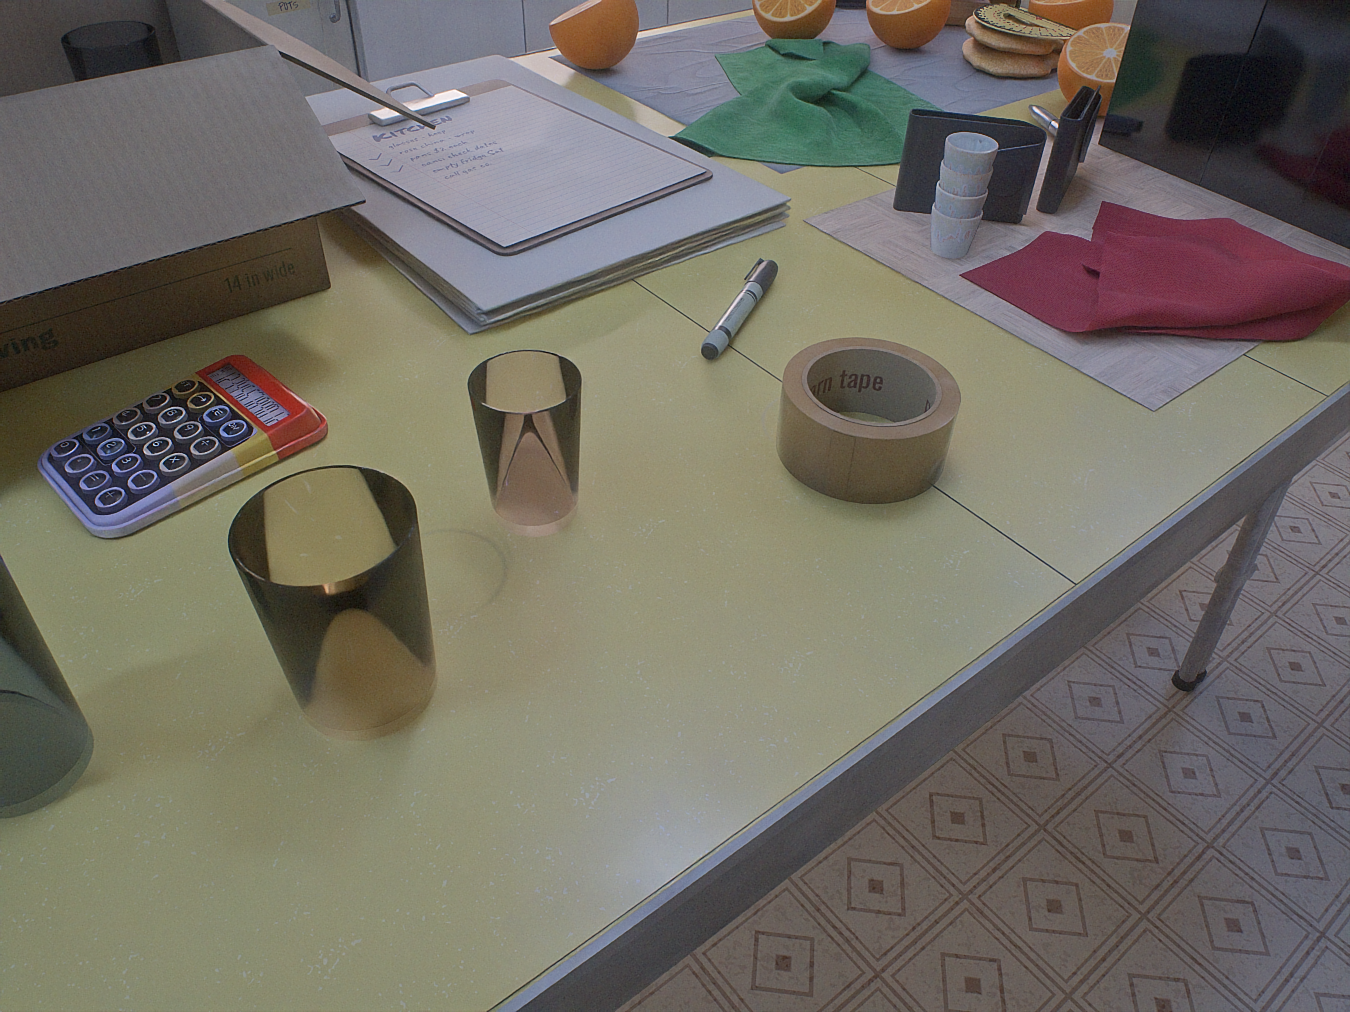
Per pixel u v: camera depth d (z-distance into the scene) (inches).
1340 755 54.00
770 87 41.60
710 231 31.61
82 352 25.77
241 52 24.32
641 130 37.11
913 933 45.94
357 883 15.68
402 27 85.37
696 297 29.64
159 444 22.43
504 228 30.37
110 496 21.24
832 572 21.23
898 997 43.72
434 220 31.09
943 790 51.74
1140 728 55.04
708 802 16.99
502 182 32.92
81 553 20.90
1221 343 28.63
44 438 23.75
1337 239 33.75
